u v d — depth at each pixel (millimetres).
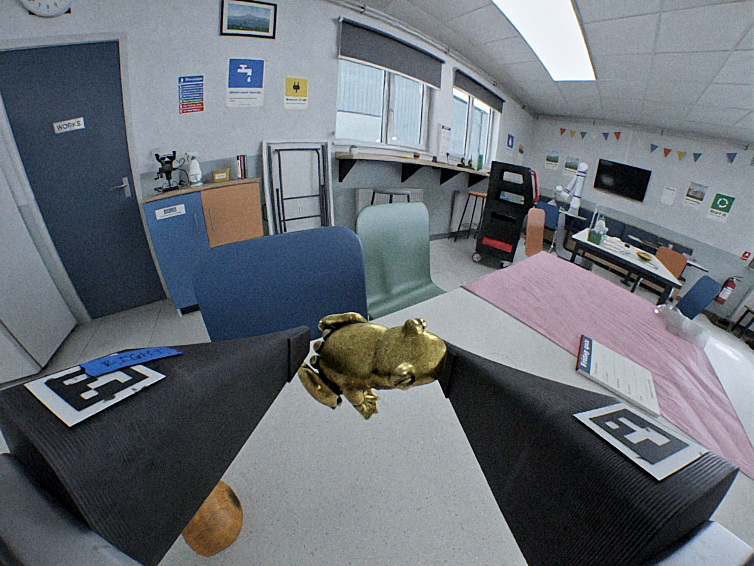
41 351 617
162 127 1001
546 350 277
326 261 516
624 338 283
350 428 188
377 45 1473
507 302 393
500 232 2231
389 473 150
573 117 2717
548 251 3288
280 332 75
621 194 2446
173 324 1279
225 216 1287
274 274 460
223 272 399
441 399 219
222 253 389
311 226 1973
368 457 163
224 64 1018
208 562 68
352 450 168
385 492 136
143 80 760
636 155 2047
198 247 1256
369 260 813
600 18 676
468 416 53
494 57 1811
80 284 985
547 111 2966
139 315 1296
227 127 1286
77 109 577
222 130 1275
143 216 1174
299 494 128
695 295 633
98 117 689
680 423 122
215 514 76
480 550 89
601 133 2414
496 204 2145
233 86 1145
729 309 1219
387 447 172
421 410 208
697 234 1532
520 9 918
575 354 263
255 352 51
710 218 1325
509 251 2174
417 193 2501
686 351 223
